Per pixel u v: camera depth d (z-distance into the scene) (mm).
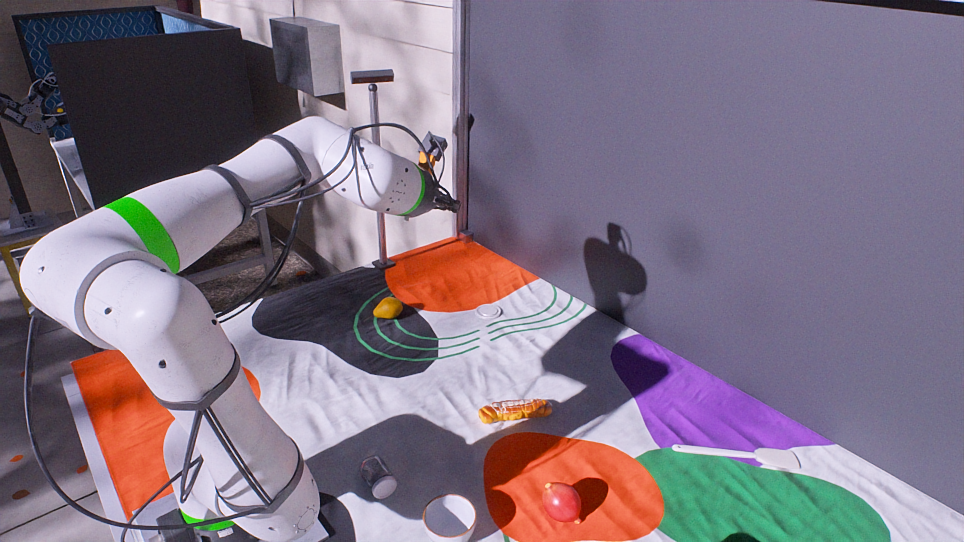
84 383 1479
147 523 1119
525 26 1696
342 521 1148
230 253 4032
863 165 1131
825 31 1111
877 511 1183
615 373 1558
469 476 1251
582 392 1490
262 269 3848
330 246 3543
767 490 1229
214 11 3844
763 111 1250
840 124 1141
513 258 2063
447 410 1425
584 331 1722
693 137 1395
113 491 1197
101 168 2771
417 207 1085
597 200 1687
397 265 2044
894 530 1143
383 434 1352
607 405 1450
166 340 637
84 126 2659
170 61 2779
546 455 1306
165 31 3926
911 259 1114
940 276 1084
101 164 2764
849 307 1232
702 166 1400
